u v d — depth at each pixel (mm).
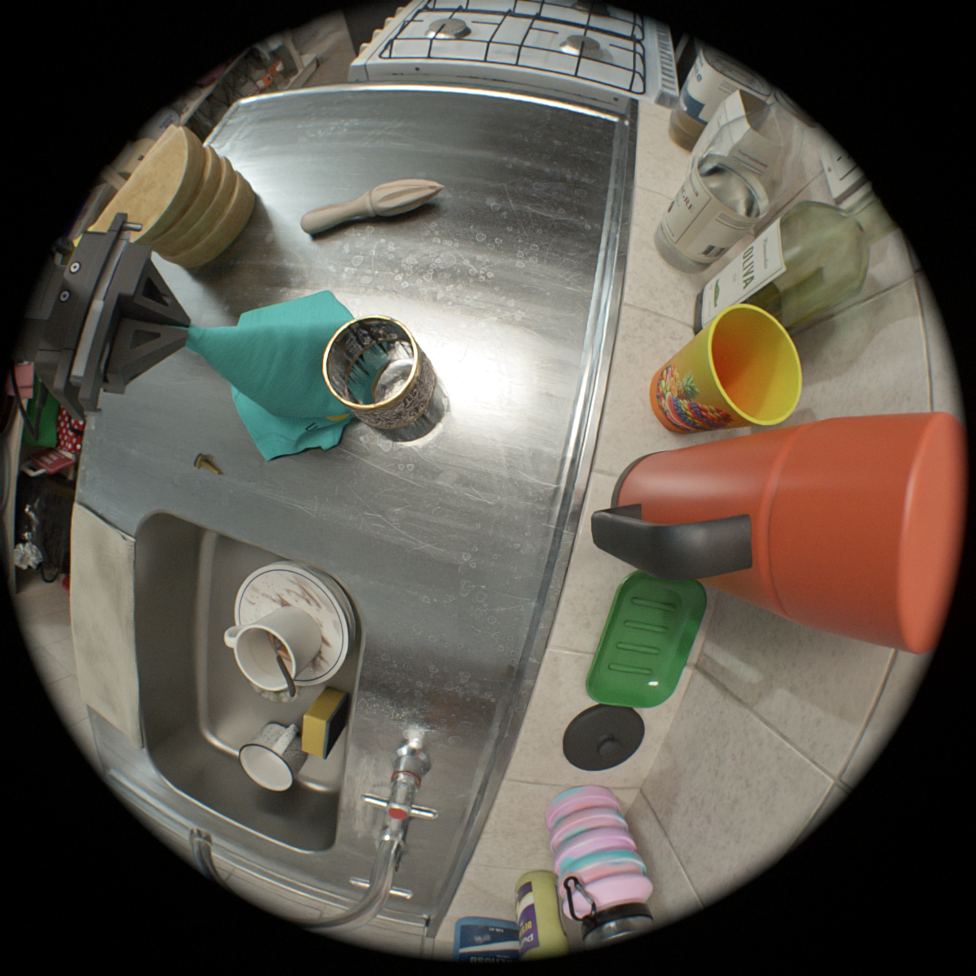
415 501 396
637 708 349
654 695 336
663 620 347
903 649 74
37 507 708
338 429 392
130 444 398
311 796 508
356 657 540
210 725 535
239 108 412
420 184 372
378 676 391
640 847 284
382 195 367
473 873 343
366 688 391
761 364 271
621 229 361
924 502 70
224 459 397
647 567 171
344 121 409
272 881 360
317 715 453
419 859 383
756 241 238
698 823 230
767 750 204
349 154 407
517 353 399
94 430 398
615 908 176
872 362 190
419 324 400
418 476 396
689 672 350
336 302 380
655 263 360
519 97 408
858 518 90
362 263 402
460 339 400
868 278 186
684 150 365
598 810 300
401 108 409
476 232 403
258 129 410
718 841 195
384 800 305
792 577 122
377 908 216
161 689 444
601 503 354
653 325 359
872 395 191
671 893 199
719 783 235
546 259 402
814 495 113
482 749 389
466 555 394
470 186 404
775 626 253
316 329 287
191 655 524
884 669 134
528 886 315
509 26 443
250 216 405
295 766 478
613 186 402
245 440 397
